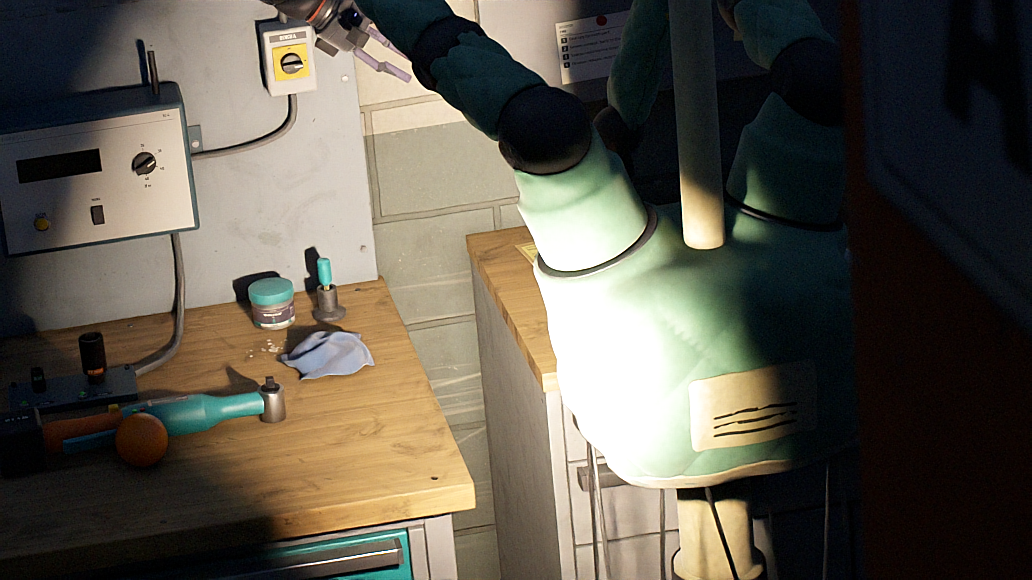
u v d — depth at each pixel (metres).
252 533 3.311
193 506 3.357
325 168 3.949
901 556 0.865
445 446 3.432
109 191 3.806
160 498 3.391
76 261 3.953
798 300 2.943
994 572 0.773
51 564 3.294
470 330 4.082
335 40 3.579
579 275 3.029
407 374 3.667
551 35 3.919
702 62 2.953
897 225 0.817
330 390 3.648
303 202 3.963
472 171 3.998
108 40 3.849
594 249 3.017
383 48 3.920
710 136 2.983
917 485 0.836
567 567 3.602
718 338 2.937
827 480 3.171
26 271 3.950
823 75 3.022
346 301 3.951
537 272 3.098
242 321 3.927
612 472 3.529
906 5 0.764
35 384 3.728
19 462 3.496
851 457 3.595
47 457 3.553
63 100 3.853
